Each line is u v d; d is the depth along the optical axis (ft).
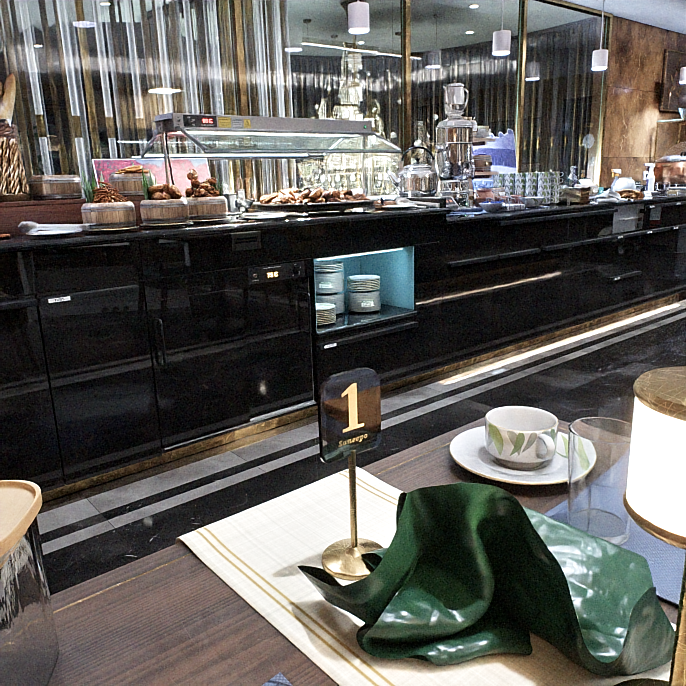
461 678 1.513
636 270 15.836
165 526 6.933
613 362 12.279
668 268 16.994
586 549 1.757
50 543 6.675
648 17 18.372
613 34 18.145
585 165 19.585
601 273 14.744
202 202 8.434
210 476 8.075
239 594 1.844
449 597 1.633
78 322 7.269
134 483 7.954
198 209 8.455
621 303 15.633
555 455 2.617
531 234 12.680
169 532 6.811
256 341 8.978
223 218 8.687
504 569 1.694
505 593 1.680
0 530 1.374
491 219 11.667
